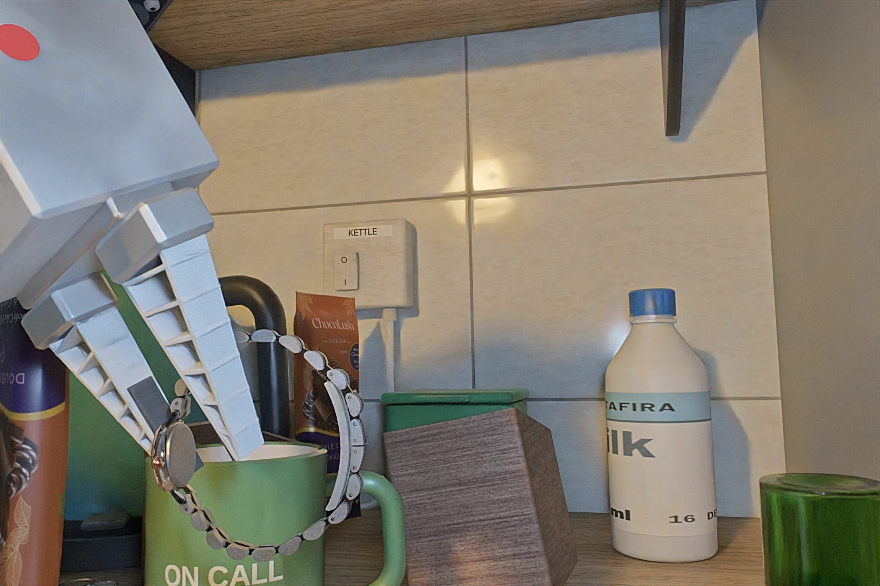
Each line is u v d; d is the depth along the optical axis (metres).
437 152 0.724
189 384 0.192
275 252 0.757
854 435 0.429
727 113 0.660
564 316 0.679
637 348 0.510
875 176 0.377
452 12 0.672
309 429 0.598
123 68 0.188
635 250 0.669
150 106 0.190
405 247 0.692
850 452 0.438
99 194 0.172
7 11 0.171
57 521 0.304
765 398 0.631
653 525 0.484
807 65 0.496
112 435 0.511
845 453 0.448
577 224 0.684
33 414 0.300
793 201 0.550
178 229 0.174
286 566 0.307
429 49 0.736
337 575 0.469
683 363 0.496
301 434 0.599
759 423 0.630
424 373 0.706
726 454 0.634
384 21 0.687
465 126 0.719
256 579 0.299
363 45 0.738
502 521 0.380
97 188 0.172
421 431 0.399
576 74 0.697
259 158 0.771
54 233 0.177
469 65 0.724
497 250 0.700
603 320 0.670
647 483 0.488
